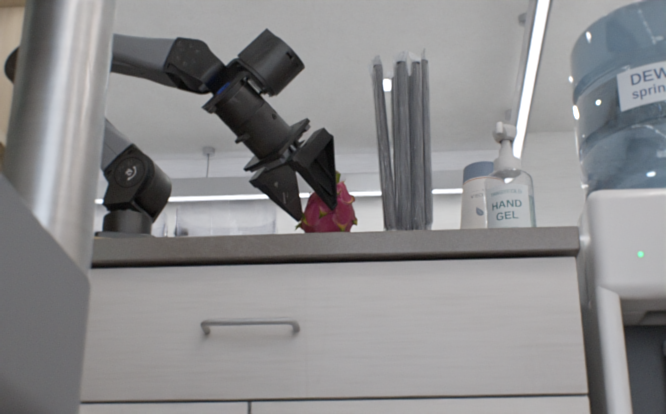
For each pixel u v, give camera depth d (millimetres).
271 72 1411
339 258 1239
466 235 1229
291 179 1507
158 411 1182
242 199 5311
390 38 4464
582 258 1338
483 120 5125
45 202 263
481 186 1584
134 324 1225
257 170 1508
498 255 1229
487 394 1163
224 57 4602
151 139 5310
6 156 273
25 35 287
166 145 5370
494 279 1215
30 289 222
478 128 5200
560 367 1169
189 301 1231
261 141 1421
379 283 1223
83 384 1200
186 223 5371
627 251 1257
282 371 1190
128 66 1488
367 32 4422
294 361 1193
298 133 1417
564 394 1163
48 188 264
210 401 1194
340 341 1199
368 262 1235
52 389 233
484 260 1225
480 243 1223
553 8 4419
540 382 1164
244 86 1411
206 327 1195
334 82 4797
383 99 1378
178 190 5291
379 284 1223
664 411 1294
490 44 4505
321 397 1176
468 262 1226
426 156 1336
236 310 1223
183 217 5386
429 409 1161
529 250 1217
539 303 1200
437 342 1190
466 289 1213
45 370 229
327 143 1438
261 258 1239
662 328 1335
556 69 4866
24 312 218
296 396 1177
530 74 4201
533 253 1223
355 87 4838
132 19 4334
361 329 1203
